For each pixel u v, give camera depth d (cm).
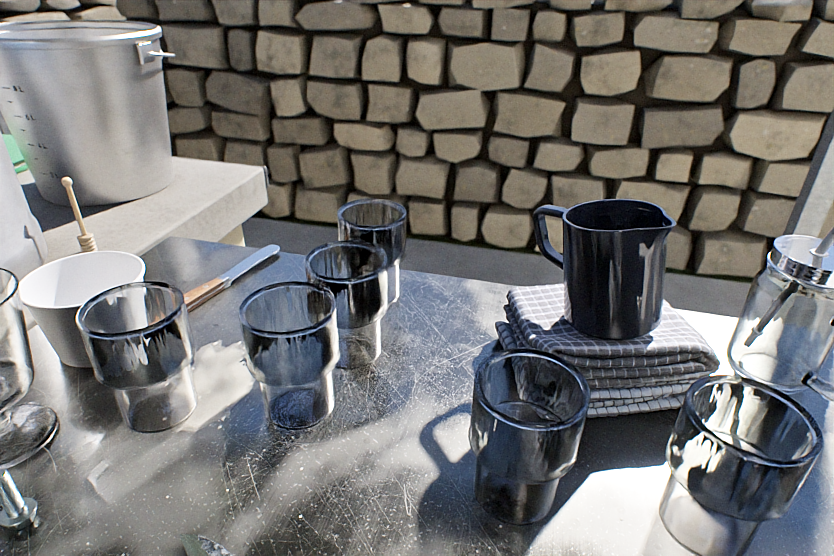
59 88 78.8
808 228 143.8
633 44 207.1
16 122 82.4
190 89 250.0
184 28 239.5
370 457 46.2
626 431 49.5
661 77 202.6
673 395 52.5
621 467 45.9
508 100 219.3
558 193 232.7
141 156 90.5
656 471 45.7
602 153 220.9
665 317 53.8
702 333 63.1
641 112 218.1
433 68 220.3
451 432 48.9
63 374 54.2
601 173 224.3
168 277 71.0
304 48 235.1
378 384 54.1
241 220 103.4
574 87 219.5
